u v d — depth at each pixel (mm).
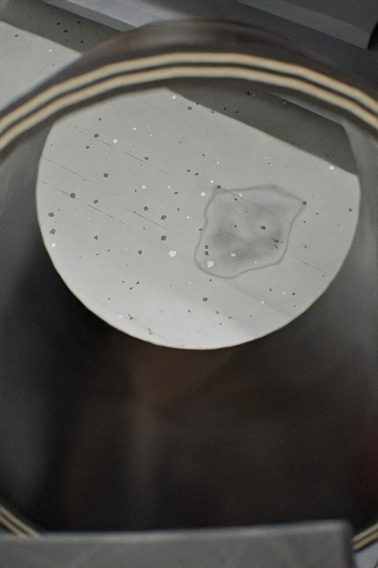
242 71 78
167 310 1345
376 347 133
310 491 119
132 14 1436
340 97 79
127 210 1449
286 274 1371
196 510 122
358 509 108
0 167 97
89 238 1422
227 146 1515
